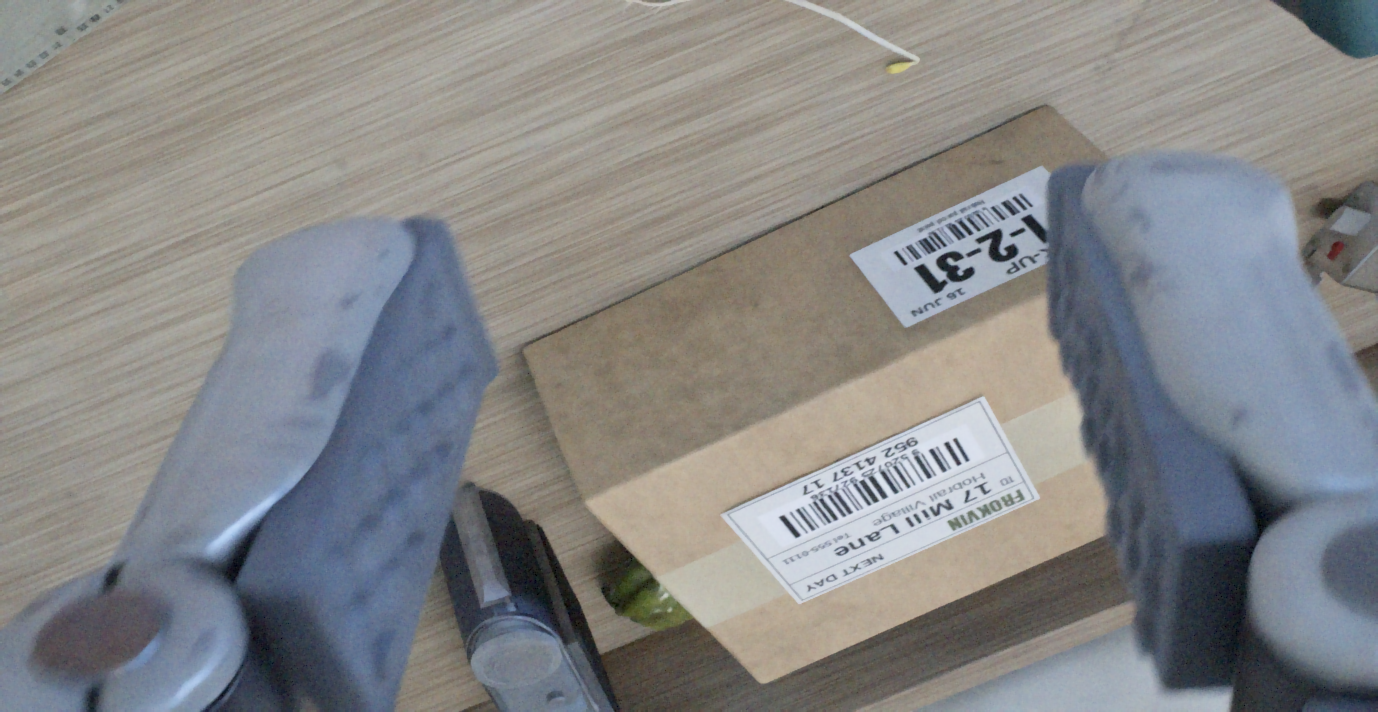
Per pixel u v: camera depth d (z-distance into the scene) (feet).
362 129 1.663
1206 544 0.234
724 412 1.724
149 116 1.585
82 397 1.816
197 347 1.810
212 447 0.280
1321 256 2.183
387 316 0.308
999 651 2.227
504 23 1.619
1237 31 1.895
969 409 1.760
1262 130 2.026
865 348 1.711
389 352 0.299
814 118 1.816
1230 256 0.285
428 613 2.265
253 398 0.288
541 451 2.089
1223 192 0.299
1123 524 0.283
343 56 1.596
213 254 1.725
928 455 1.799
